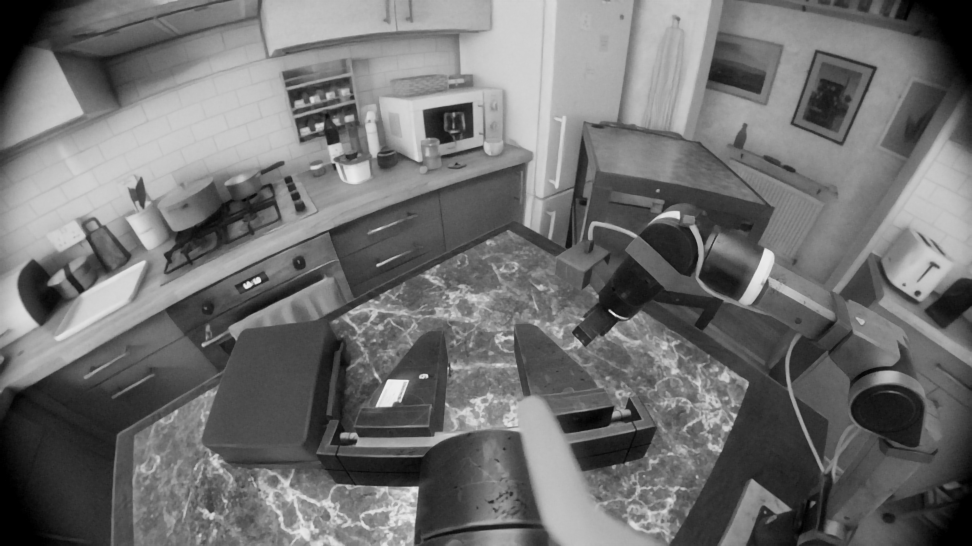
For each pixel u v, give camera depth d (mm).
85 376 499
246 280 792
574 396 128
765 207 668
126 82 571
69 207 591
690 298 942
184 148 838
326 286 937
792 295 190
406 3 857
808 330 186
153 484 352
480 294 773
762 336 1586
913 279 535
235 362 458
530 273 833
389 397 142
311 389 432
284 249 849
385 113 1239
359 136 1335
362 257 1093
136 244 847
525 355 167
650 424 114
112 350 570
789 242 1904
